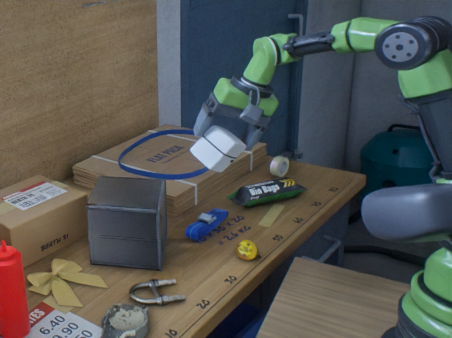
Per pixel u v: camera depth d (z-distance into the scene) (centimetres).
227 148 97.8
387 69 300.8
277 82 255.1
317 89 282.2
